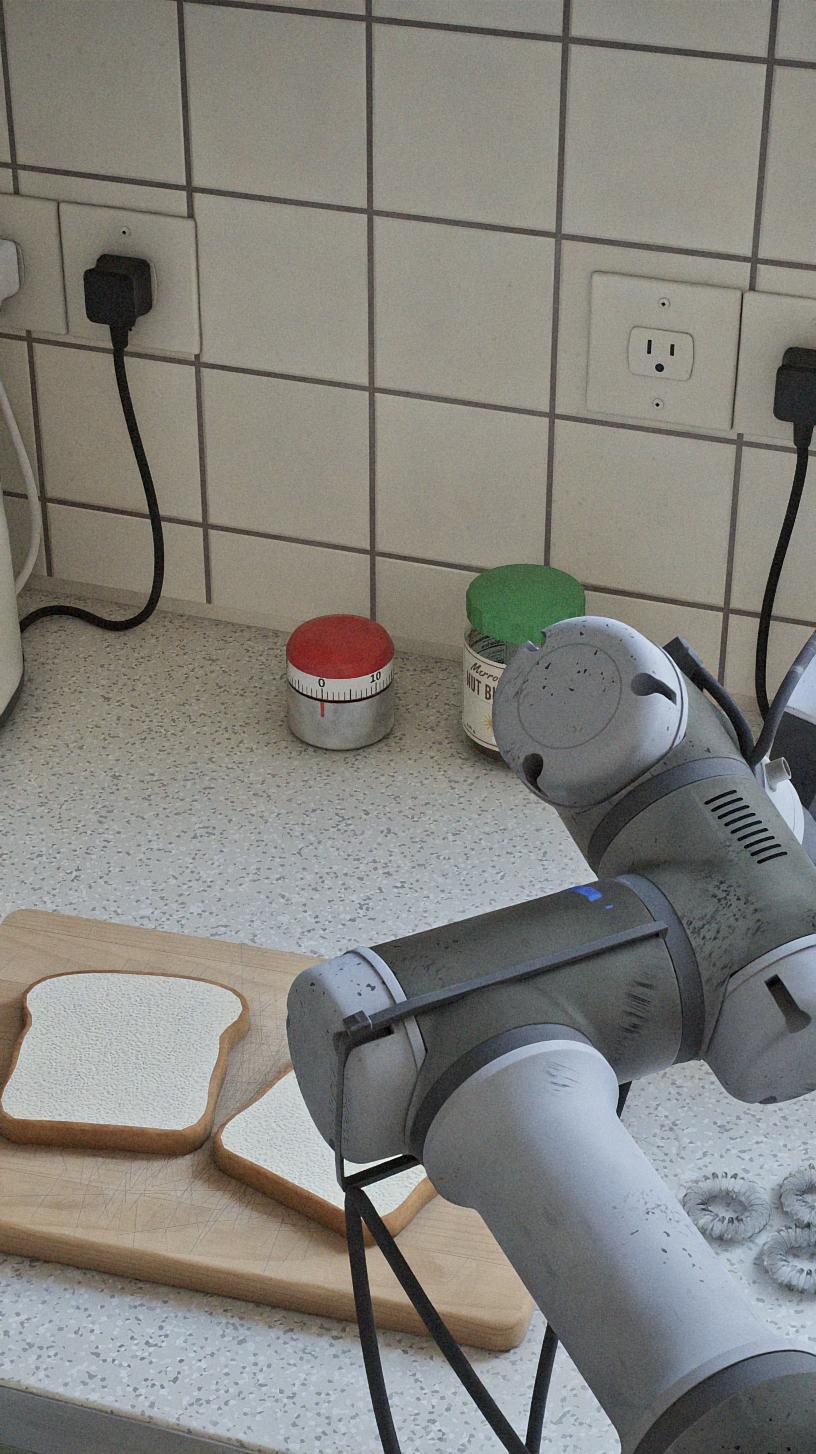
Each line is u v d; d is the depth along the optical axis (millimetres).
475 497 1518
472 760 1485
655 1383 675
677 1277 697
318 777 1470
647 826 835
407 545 1550
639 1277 698
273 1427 1073
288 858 1405
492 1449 1063
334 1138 786
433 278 1453
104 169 1482
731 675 1527
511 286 1440
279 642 1594
